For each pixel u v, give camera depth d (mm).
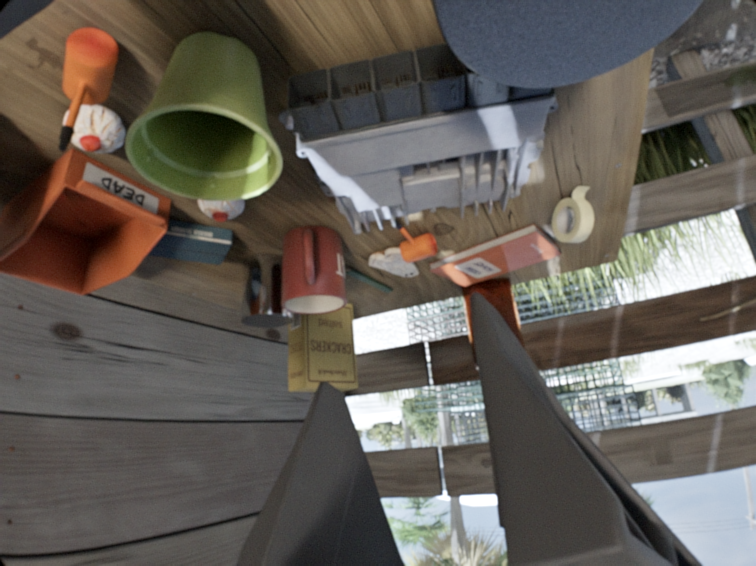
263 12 240
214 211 408
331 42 267
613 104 340
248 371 849
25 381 466
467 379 1156
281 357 957
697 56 1121
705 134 1093
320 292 467
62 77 259
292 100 284
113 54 231
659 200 1050
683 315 953
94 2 212
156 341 666
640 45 171
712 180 998
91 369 553
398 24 258
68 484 481
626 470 917
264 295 543
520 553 64
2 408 432
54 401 495
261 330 915
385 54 280
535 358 1089
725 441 835
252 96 242
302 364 699
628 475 912
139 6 222
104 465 534
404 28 261
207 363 755
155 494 593
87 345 556
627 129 374
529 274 744
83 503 491
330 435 152
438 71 280
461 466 1095
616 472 103
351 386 751
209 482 691
